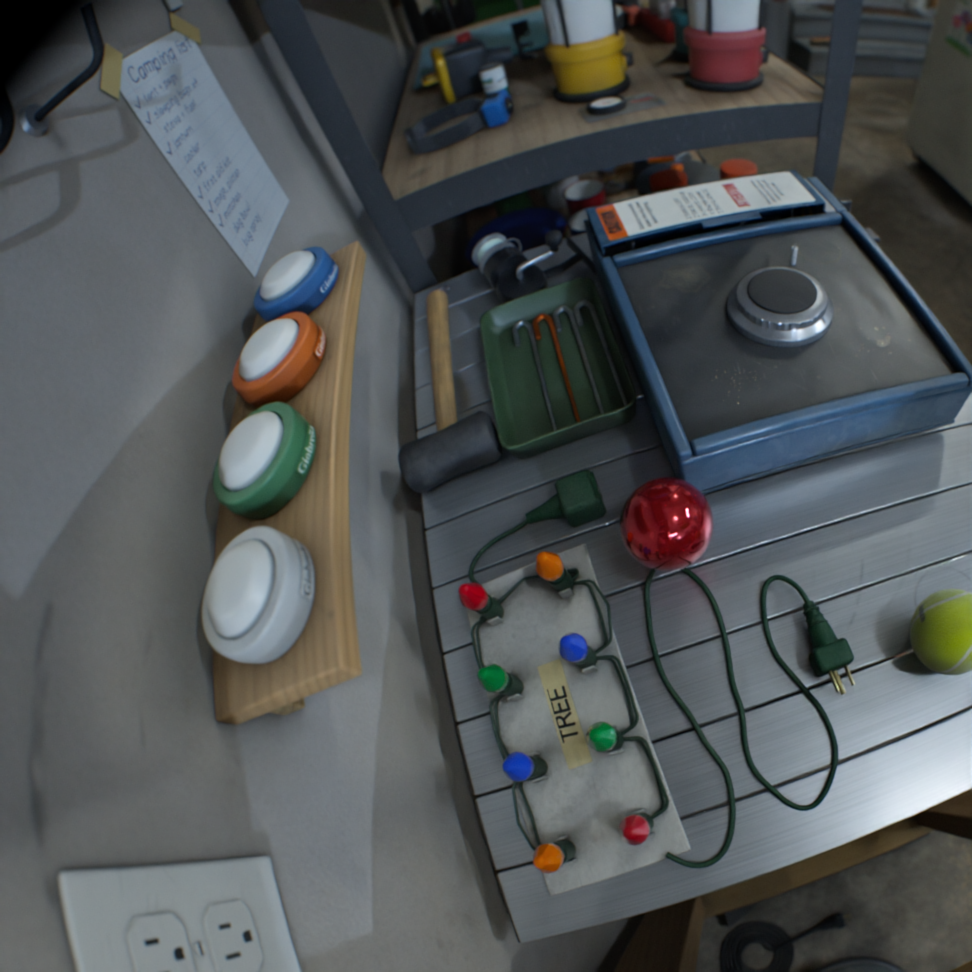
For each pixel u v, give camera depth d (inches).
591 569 16.87
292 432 7.69
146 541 6.17
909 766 15.38
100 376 4.90
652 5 20.62
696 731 15.56
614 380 18.87
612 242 16.58
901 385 15.23
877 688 16.00
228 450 7.23
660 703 15.92
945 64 45.59
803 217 17.59
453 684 16.06
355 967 8.37
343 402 9.17
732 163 27.11
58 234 3.08
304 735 9.79
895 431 17.25
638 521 14.00
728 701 15.93
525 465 18.11
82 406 4.54
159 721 5.81
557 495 16.61
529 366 19.18
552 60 16.20
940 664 14.44
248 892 6.39
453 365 19.55
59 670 3.95
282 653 7.35
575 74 16.96
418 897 11.83
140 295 5.64
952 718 15.74
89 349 4.53
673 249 17.24
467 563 17.14
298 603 7.21
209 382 8.18
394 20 22.35
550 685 15.89
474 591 14.38
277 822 8.01
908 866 41.04
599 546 17.24
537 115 18.29
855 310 16.60
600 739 13.12
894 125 72.09
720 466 15.83
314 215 13.25
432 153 17.76
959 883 40.51
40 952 2.29
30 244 2.53
